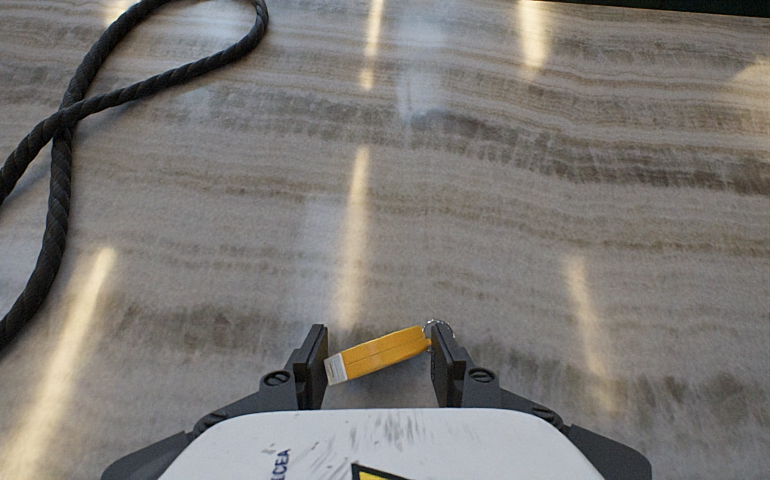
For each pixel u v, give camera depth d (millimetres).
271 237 200
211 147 224
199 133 228
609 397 171
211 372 169
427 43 274
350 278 192
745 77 272
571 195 220
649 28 292
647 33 290
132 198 207
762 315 192
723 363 180
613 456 87
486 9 294
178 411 162
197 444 73
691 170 232
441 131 237
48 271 179
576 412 168
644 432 166
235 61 257
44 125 203
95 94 239
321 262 195
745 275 202
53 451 153
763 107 259
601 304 191
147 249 194
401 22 283
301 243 199
